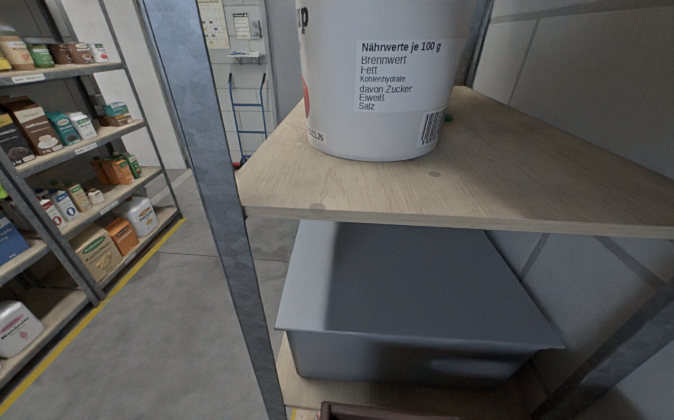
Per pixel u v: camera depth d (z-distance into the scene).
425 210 0.217
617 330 0.304
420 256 0.493
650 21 0.294
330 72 0.267
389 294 0.421
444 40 0.243
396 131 0.282
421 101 0.269
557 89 0.423
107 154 2.255
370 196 0.238
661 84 0.280
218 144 0.195
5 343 1.314
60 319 1.537
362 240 0.534
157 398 1.297
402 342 0.383
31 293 1.699
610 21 0.340
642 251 0.290
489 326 0.373
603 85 0.345
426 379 0.447
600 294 0.335
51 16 1.762
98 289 1.749
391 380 0.459
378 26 0.229
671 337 0.252
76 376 1.387
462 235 0.543
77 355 1.480
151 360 1.452
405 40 0.233
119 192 1.921
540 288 0.437
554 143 0.347
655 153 0.282
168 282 1.918
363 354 0.413
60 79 1.866
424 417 0.254
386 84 0.254
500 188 0.247
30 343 1.417
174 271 2.008
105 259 1.811
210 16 2.667
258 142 3.360
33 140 1.398
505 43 0.579
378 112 0.270
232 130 3.311
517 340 0.355
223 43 2.786
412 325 0.375
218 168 0.206
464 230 0.557
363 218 0.222
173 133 3.304
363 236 0.545
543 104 0.452
